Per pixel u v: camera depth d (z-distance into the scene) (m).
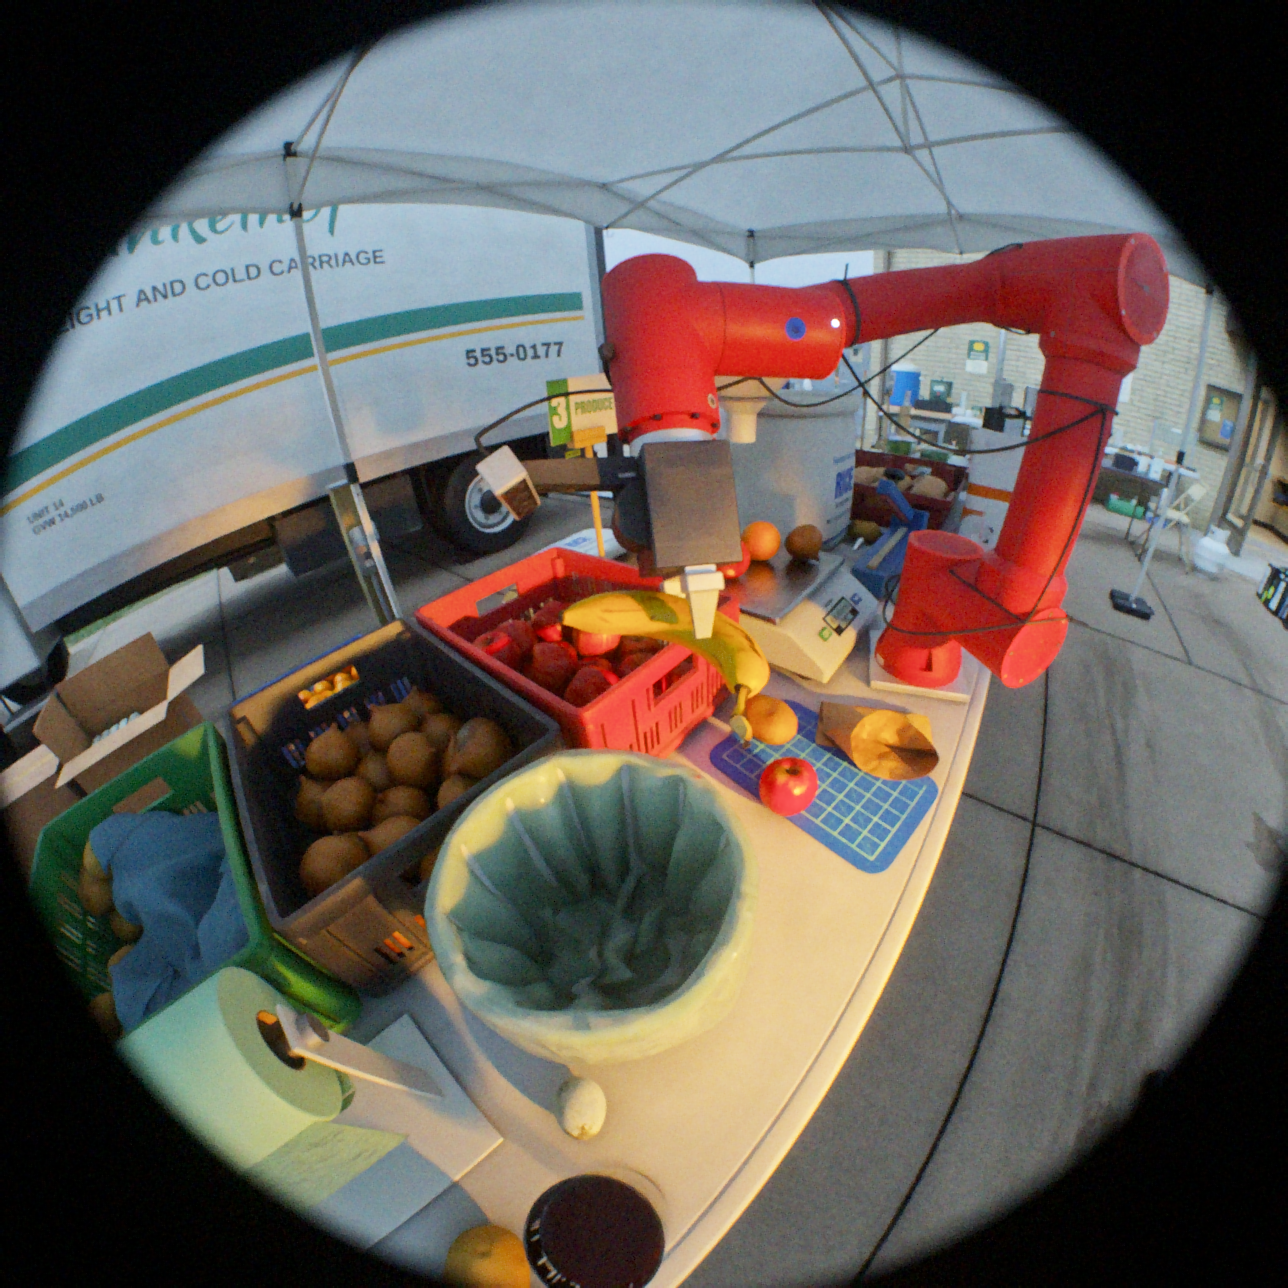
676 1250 0.175
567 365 3.257
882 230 2.101
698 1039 0.318
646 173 1.561
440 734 0.572
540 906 0.387
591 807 0.376
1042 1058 0.625
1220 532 2.236
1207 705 1.382
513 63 0.845
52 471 1.099
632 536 0.308
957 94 1.002
